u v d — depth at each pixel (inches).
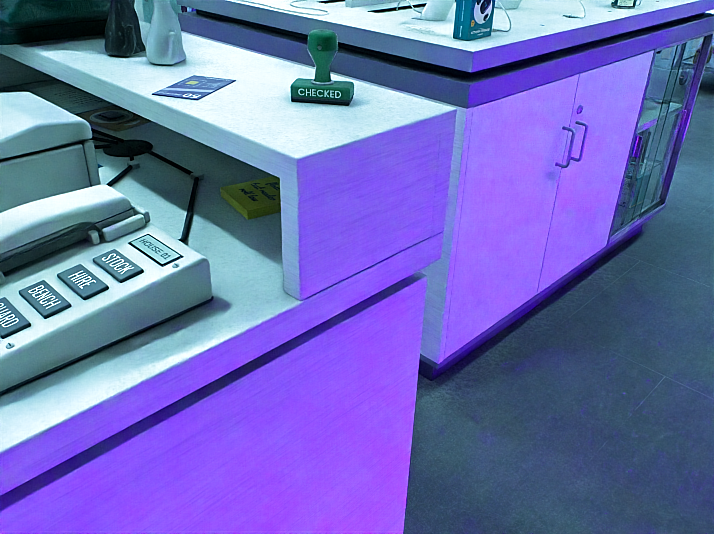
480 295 67.09
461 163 55.26
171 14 30.52
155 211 29.71
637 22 70.10
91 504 20.37
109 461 20.26
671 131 96.14
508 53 54.25
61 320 19.65
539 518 55.47
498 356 74.82
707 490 58.61
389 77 57.55
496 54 53.04
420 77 55.13
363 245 24.94
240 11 69.01
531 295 76.75
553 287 86.11
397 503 36.66
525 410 67.08
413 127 24.47
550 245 75.36
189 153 36.28
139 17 118.80
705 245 100.46
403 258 27.24
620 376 72.29
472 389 69.70
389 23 60.52
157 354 20.67
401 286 28.98
